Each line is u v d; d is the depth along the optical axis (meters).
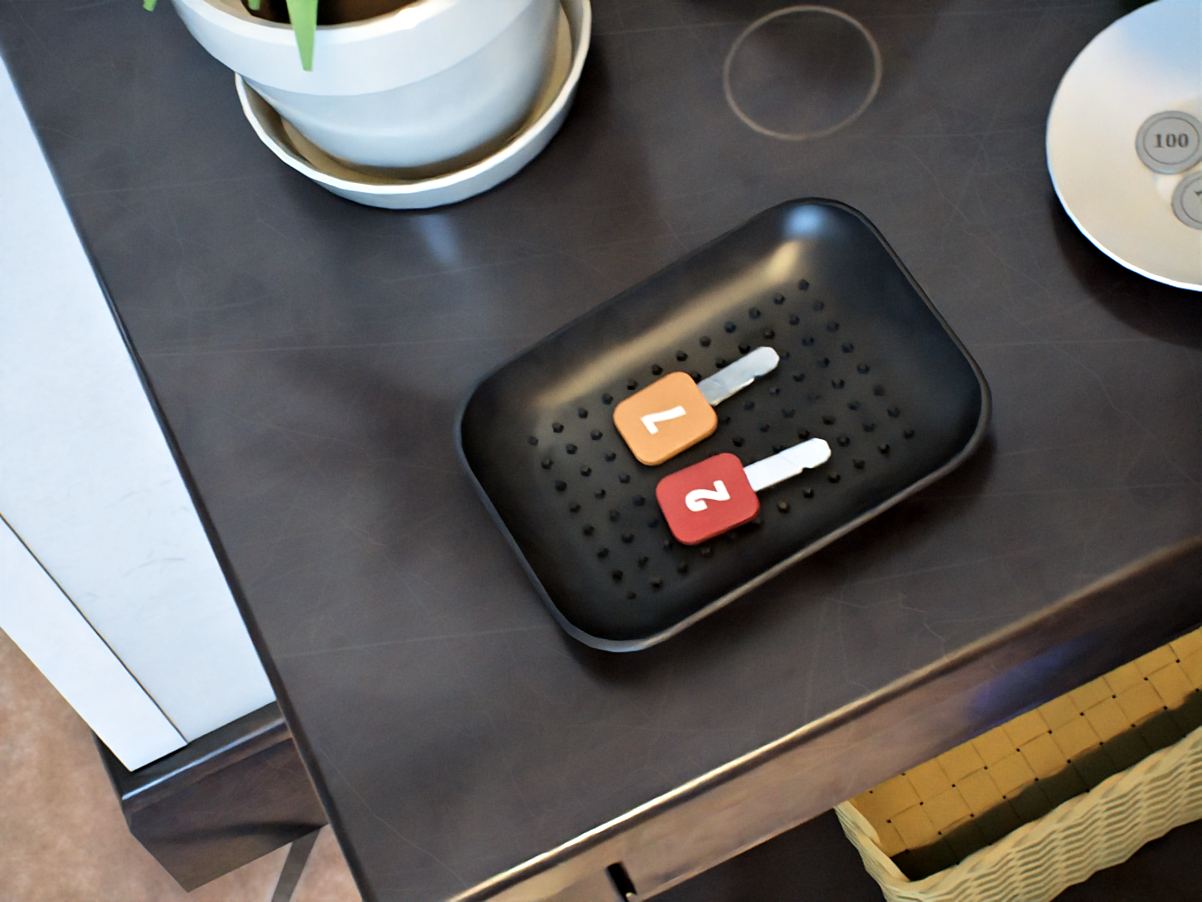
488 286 0.970
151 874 1.768
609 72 0.998
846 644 0.894
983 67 0.974
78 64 1.037
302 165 0.975
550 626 0.913
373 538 0.937
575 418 0.939
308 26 0.738
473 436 0.930
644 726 0.893
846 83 0.980
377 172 0.980
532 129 0.965
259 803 1.701
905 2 0.990
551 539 0.918
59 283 1.254
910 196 0.957
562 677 0.905
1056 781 1.504
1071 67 0.944
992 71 0.972
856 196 0.961
